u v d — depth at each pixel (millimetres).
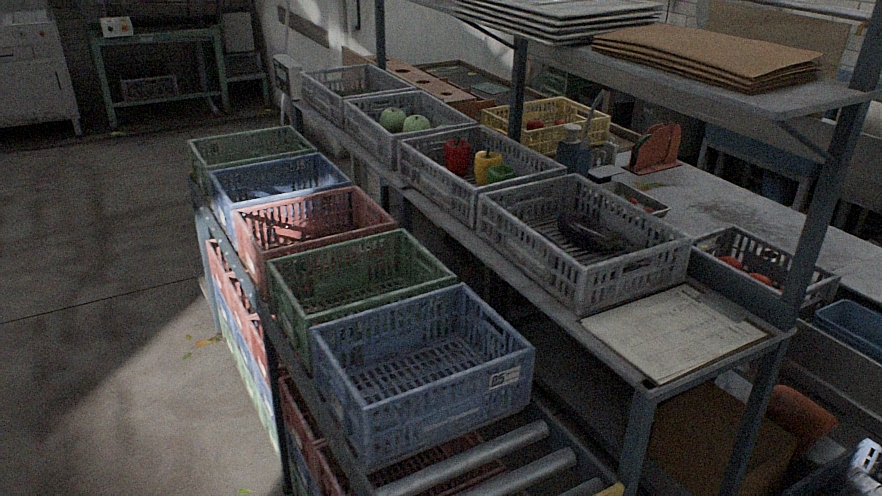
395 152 1967
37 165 4565
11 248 3556
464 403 1372
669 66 1168
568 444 1398
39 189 4220
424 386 1293
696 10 4318
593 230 1526
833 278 1505
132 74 5502
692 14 4453
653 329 1312
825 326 1395
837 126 1138
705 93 1089
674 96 1548
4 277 3301
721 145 3783
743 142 3628
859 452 1991
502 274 1504
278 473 2249
